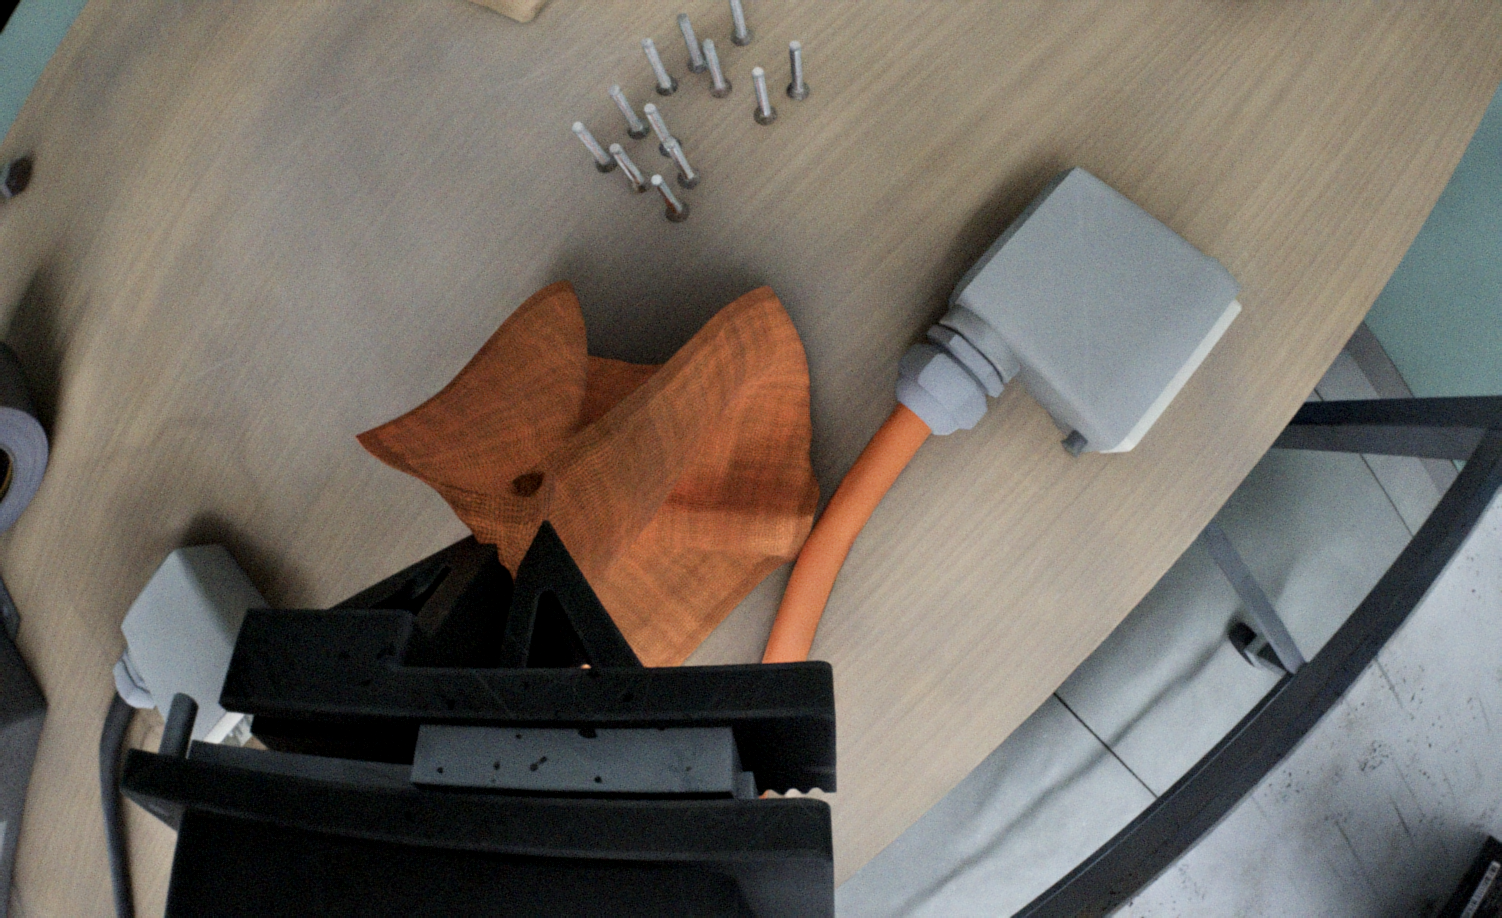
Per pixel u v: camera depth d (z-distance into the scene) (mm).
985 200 275
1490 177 540
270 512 291
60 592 299
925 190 275
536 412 184
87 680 302
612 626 131
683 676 96
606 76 275
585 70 275
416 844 82
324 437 288
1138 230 236
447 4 274
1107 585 283
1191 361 238
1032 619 285
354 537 290
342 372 286
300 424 288
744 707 93
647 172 277
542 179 278
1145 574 282
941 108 273
